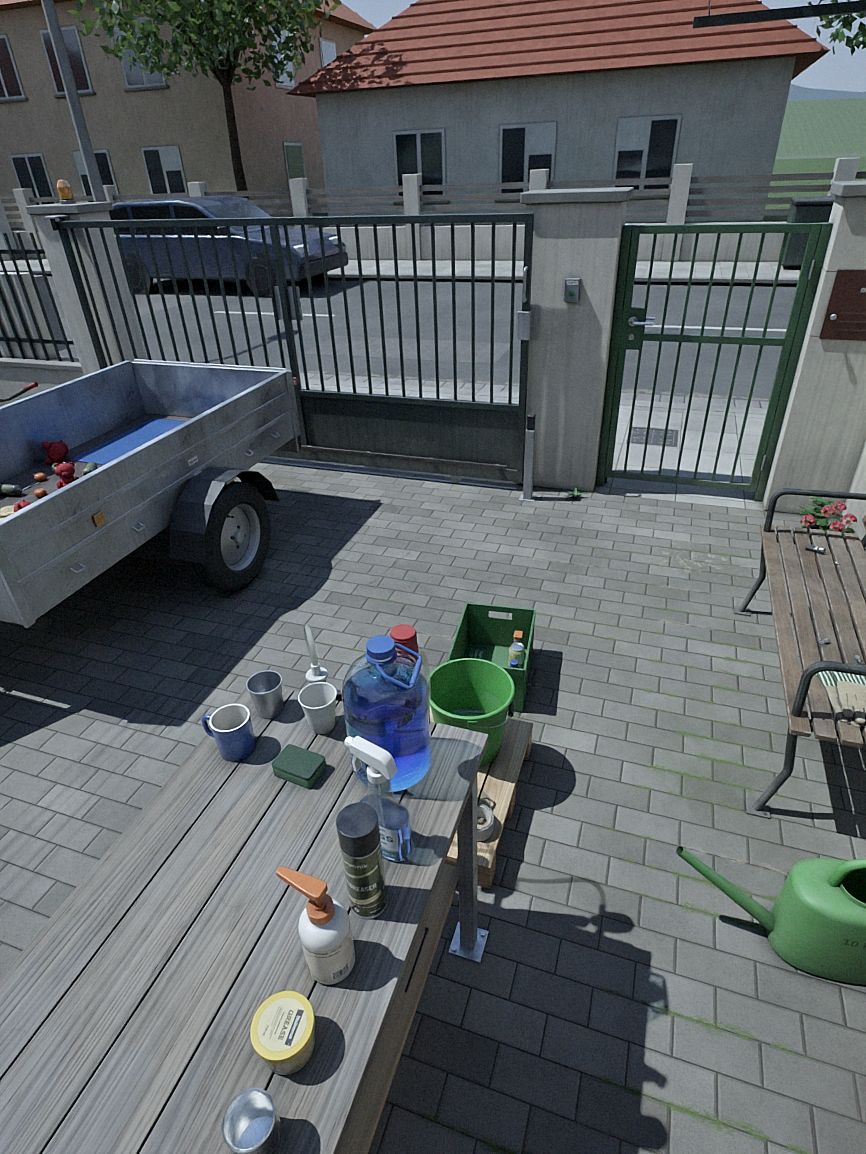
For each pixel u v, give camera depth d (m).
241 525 3.326
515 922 1.870
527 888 1.955
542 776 2.305
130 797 2.295
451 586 3.349
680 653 2.838
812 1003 1.666
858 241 3.117
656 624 3.017
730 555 3.500
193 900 1.130
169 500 3.028
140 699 2.719
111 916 1.111
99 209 4.511
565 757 2.374
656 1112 1.489
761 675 2.701
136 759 2.442
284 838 1.227
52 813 2.249
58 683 2.824
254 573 3.434
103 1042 0.951
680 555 3.520
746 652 2.827
